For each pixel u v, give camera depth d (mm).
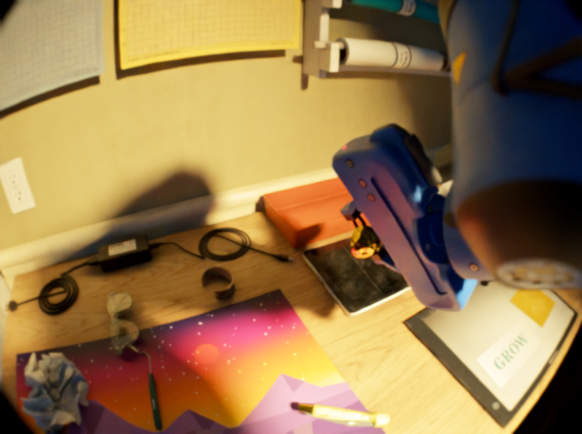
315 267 576
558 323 410
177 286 531
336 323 480
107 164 543
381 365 410
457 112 121
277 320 482
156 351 411
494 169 89
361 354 428
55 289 480
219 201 683
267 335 457
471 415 313
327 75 676
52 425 231
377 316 490
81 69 393
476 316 462
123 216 611
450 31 133
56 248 530
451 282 254
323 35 551
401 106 826
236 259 600
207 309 494
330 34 624
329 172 797
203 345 432
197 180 660
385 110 806
